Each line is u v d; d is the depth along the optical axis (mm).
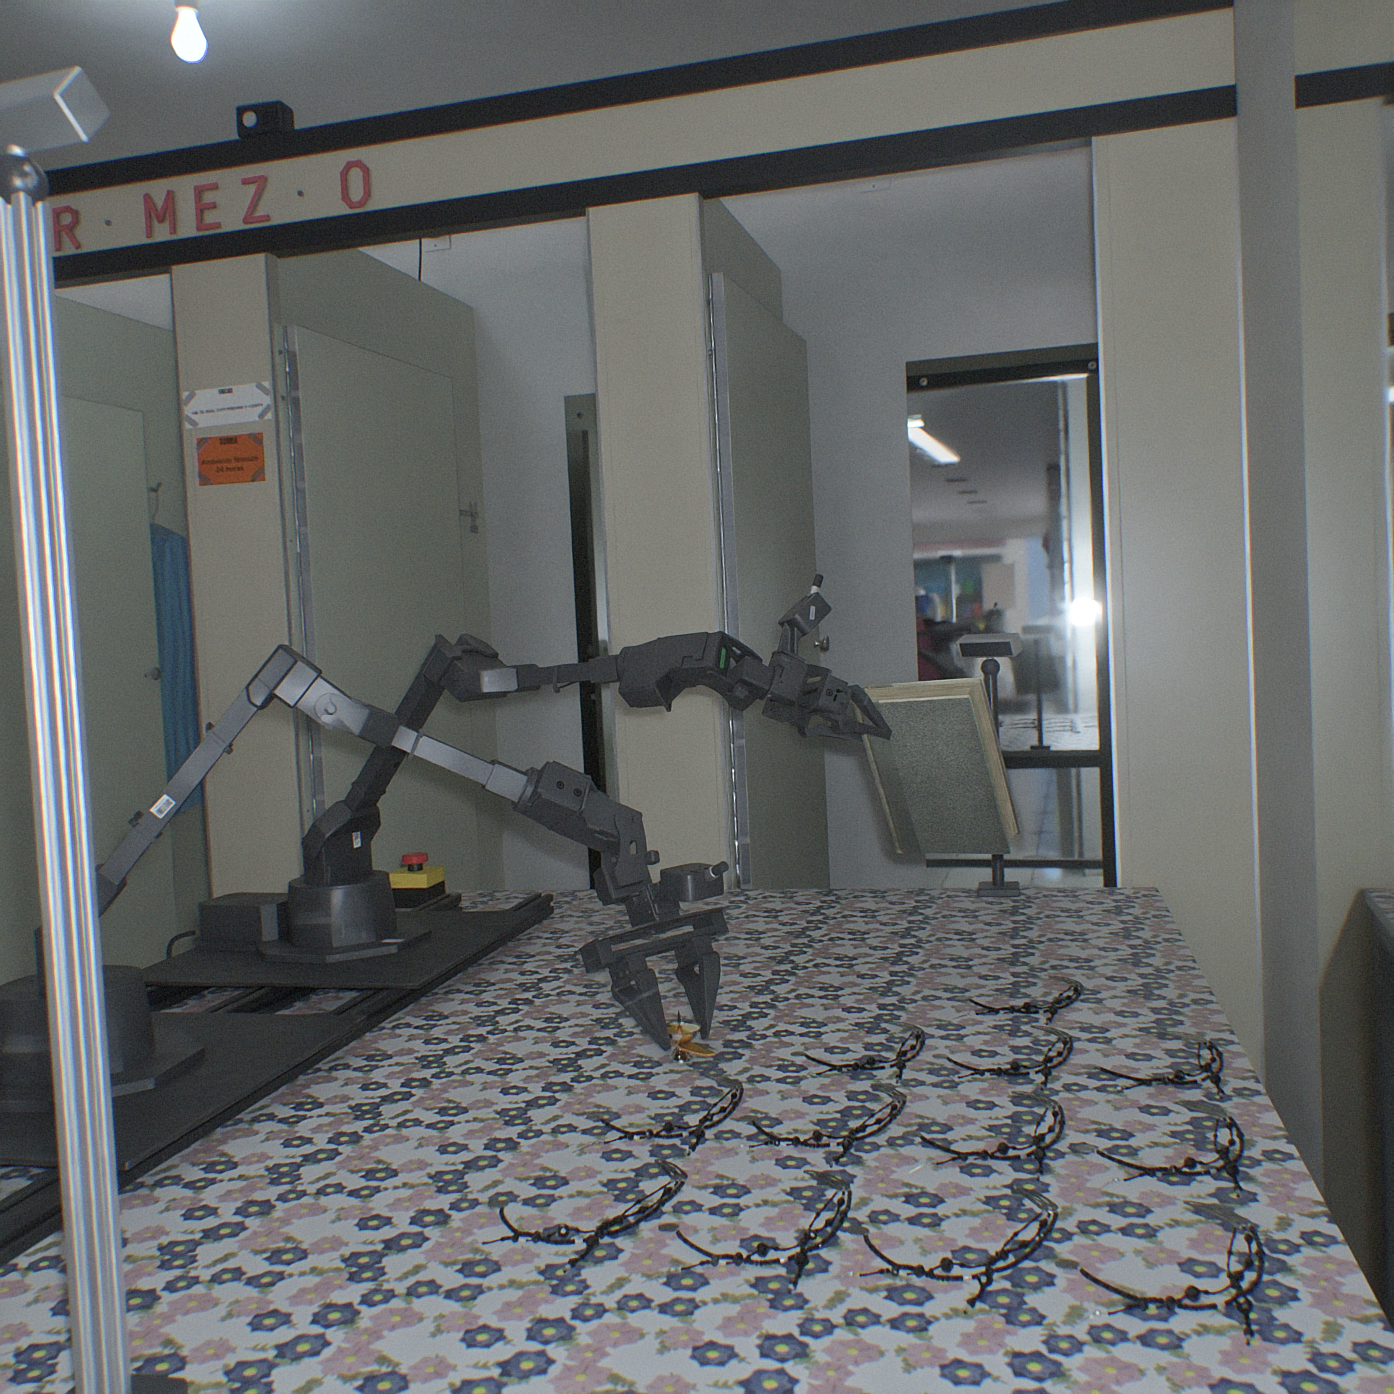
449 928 1766
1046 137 2007
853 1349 758
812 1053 1290
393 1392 737
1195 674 1999
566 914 2001
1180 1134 1047
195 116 3326
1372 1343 739
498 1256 895
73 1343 709
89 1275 704
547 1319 808
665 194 2167
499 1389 735
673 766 2223
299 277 2630
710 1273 857
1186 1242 867
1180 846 2019
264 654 2416
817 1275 847
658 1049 1326
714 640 1447
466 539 3310
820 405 3176
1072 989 1468
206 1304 848
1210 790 2003
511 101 2227
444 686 1563
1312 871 1518
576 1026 1418
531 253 3345
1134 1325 769
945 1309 798
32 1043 1159
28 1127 1082
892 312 3119
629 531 2220
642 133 2179
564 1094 1208
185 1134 1118
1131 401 2000
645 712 2231
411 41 2972
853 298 3141
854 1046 1305
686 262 2168
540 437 3367
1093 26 1980
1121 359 2001
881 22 2990
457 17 2869
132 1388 732
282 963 1612
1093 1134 1055
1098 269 2001
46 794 696
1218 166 1950
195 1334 811
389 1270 882
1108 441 2012
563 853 3416
